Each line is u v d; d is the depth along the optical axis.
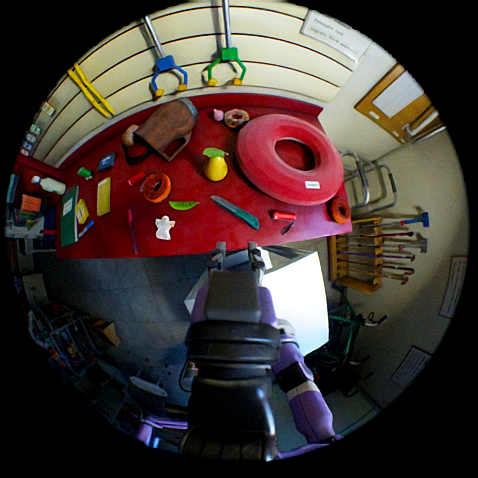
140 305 1.103
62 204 0.282
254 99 0.349
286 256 0.595
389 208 0.640
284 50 0.125
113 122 0.279
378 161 0.641
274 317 0.077
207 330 0.059
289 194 0.311
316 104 0.344
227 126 0.372
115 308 1.064
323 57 0.108
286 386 0.149
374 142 0.465
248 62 0.187
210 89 0.296
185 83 0.218
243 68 0.192
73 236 0.287
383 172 0.624
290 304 0.388
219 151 0.250
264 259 1.071
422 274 0.289
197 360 0.055
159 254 0.338
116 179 0.336
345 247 1.206
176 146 0.357
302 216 0.371
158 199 0.319
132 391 0.863
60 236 0.291
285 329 0.335
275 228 0.363
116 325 1.042
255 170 0.306
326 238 1.280
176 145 0.357
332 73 0.158
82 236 0.312
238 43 0.114
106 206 0.313
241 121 0.343
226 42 0.100
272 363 0.058
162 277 1.146
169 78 0.199
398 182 0.497
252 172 0.310
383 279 0.695
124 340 1.032
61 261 0.973
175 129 0.279
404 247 0.459
